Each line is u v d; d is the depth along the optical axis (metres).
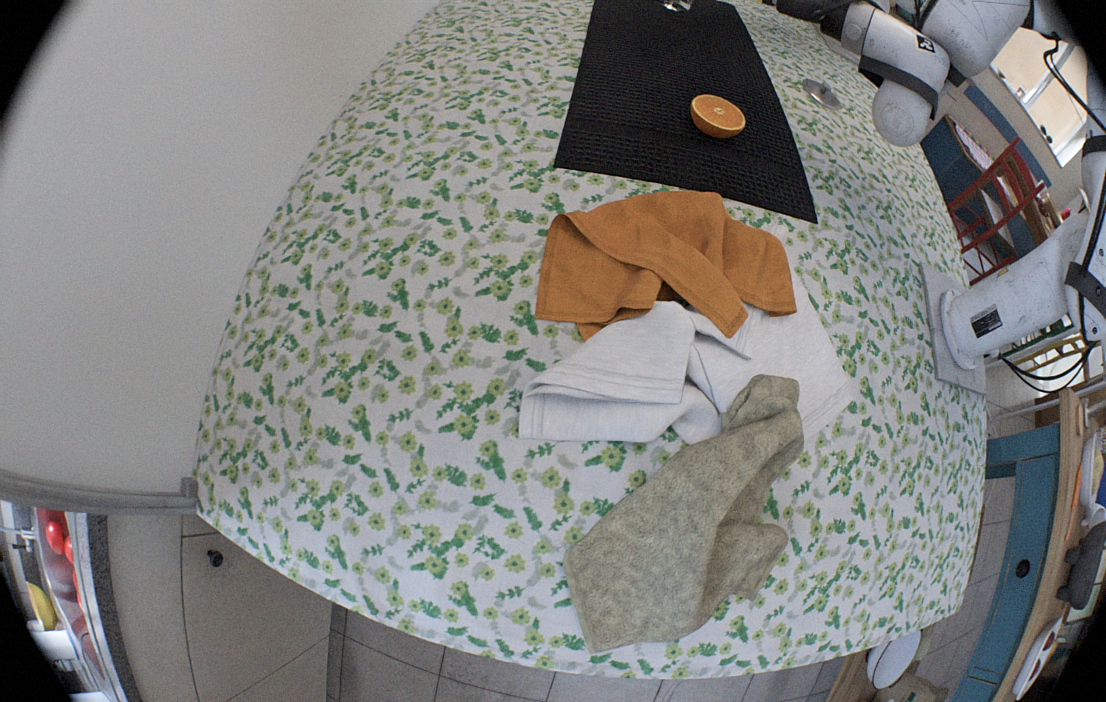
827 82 0.488
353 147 0.396
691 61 0.458
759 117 0.424
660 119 0.409
